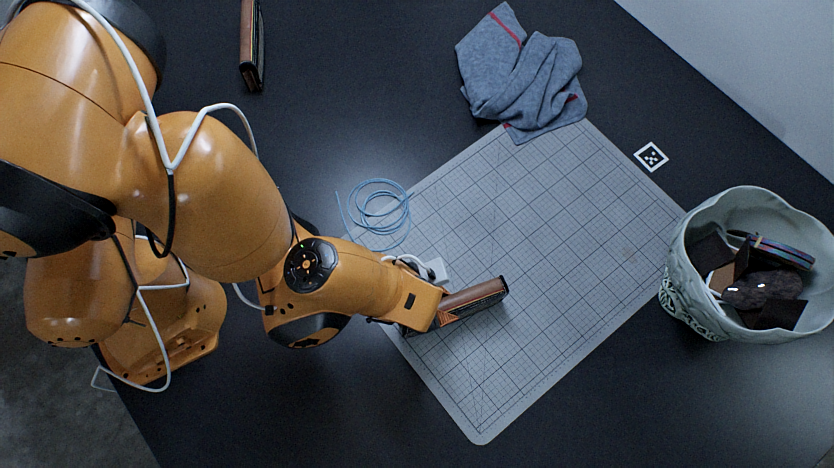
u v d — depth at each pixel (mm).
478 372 963
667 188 1102
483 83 1121
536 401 948
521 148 1130
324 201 1083
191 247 457
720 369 971
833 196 1100
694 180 1110
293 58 1210
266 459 909
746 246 895
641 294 1018
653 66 1213
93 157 385
